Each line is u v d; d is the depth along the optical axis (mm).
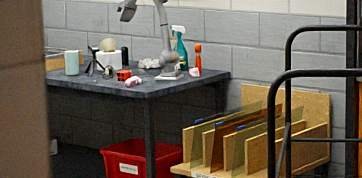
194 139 5111
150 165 5094
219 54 5561
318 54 5115
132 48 6014
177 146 5574
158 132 5992
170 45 5315
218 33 5537
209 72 5507
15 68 1251
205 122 5197
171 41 5787
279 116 5311
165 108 5916
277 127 5238
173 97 5856
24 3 1251
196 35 5649
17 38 1248
